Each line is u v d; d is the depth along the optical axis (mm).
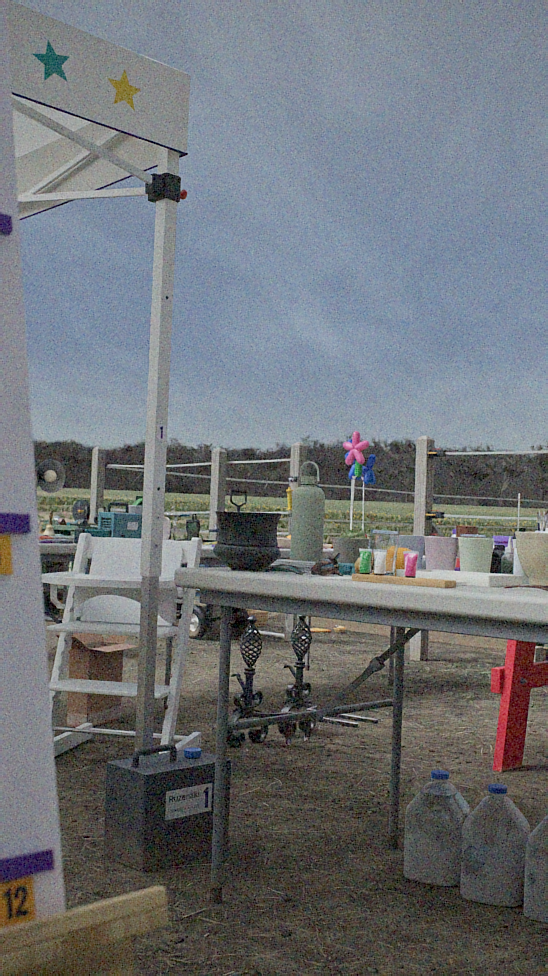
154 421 2669
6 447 679
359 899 2291
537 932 2126
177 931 2064
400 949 2018
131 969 648
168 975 1861
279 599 2100
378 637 8129
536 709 4948
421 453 6782
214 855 2239
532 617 1655
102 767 3451
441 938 2080
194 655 6563
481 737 4210
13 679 647
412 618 1856
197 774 2538
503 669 3674
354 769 3563
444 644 7779
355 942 2046
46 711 659
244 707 3878
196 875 2411
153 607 2661
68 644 3642
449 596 1774
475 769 3624
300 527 2453
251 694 3916
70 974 618
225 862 2515
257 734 3958
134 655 6446
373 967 1928
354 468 5937
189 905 2216
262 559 2228
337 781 3382
